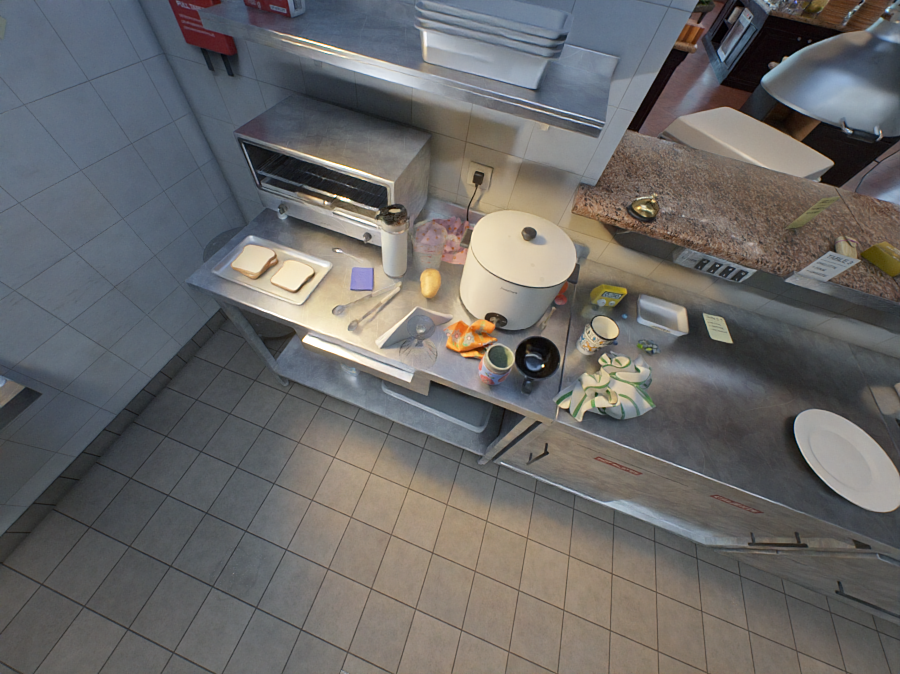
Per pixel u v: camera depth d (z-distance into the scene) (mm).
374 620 1288
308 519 1449
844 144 2920
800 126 3070
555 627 1336
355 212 1062
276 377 1679
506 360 888
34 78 929
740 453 893
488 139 1050
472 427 1461
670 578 1473
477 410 1558
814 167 1780
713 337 1114
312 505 1480
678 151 1252
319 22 819
